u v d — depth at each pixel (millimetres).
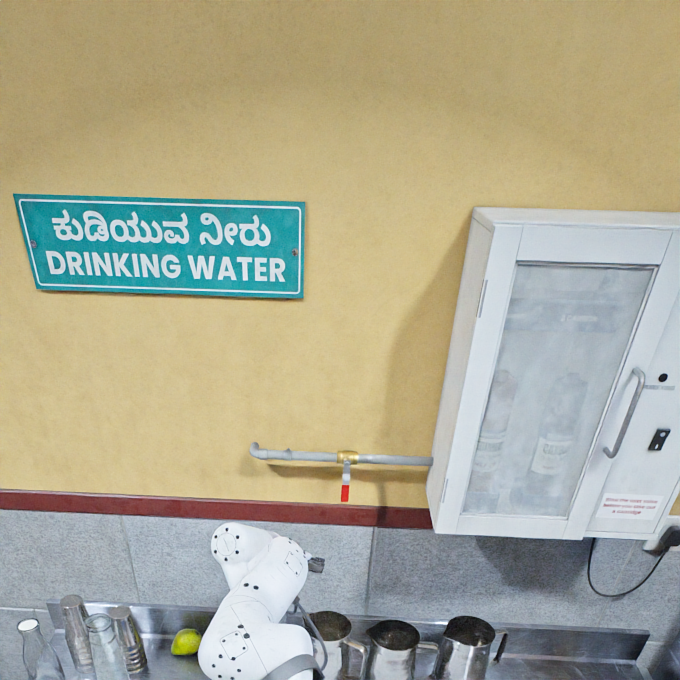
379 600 1525
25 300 1112
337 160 948
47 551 1486
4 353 1178
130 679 1501
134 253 1043
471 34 846
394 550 1422
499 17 833
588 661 1580
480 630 1438
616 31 835
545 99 886
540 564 1423
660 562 1399
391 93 892
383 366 1151
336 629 1467
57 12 856
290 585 871
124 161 965
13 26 869
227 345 1143
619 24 830
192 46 871
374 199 978
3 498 1387
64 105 924
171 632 1612
